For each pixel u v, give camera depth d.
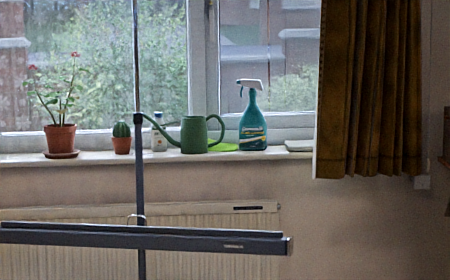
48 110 4.956
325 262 5.081
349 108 4.747
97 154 5.015
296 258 5.079
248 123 4.949
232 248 4.440
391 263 5.078
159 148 5.014
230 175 5.004
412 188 5.005
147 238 4.533
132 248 4.564
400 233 5.049
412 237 5.052
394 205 5.022
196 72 5.040
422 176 4.832
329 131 4.775
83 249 5.020
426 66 4.893
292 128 5.093
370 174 4.803
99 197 5.032
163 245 4.520
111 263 5.032
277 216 4.982
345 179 5.001
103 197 5.032
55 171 5.010
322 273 5.092
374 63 4.702
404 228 5.044
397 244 5.059
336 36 4.692
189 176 5.007
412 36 4.682
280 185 5.010
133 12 4.425
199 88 5.055
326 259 5.078
